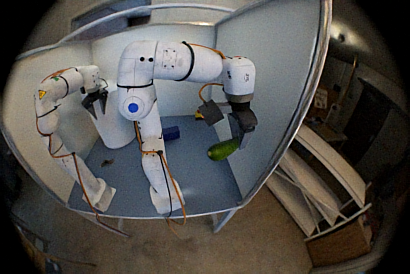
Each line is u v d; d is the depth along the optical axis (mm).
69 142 456
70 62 339
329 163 696
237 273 754
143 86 191
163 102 965
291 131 239
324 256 551
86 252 602
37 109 113
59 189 326
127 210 443
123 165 625
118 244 829
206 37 673
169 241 982
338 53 1380
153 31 569
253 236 1054
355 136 1823
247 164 494
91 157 630
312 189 935
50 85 133
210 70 205
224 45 571
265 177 362
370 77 749
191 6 319
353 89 1602
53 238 452
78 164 296
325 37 94
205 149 779
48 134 190
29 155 153
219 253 925
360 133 1639
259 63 329
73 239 631
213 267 811
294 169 1136
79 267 410
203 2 542
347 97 1893
